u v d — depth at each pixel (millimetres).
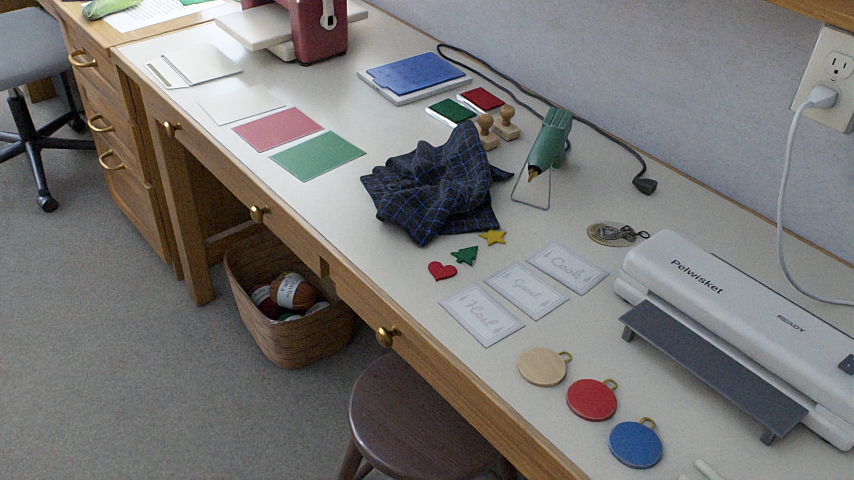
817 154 1130
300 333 1812
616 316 1034
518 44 1535
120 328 2001
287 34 1564
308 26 1523
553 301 1050
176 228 1909
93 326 2003
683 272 986
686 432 886
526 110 1470
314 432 1766
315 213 1190
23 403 1800
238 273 2024
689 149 1307
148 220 2065
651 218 1211
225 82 1515
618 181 1290
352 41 1686
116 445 1719
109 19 1753
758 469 850
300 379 1888
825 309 1059
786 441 882
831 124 897
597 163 1332
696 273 986
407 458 1203
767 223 1212
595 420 891
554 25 1438
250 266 2045
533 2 1457
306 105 1455
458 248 1135
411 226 1125
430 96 1500
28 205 2400
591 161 1336
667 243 1033
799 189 1175
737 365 927
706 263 1002
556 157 1285
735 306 940
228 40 1667
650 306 1003
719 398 928
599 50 1377
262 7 1662
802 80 904
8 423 1755
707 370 918
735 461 857
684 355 936
